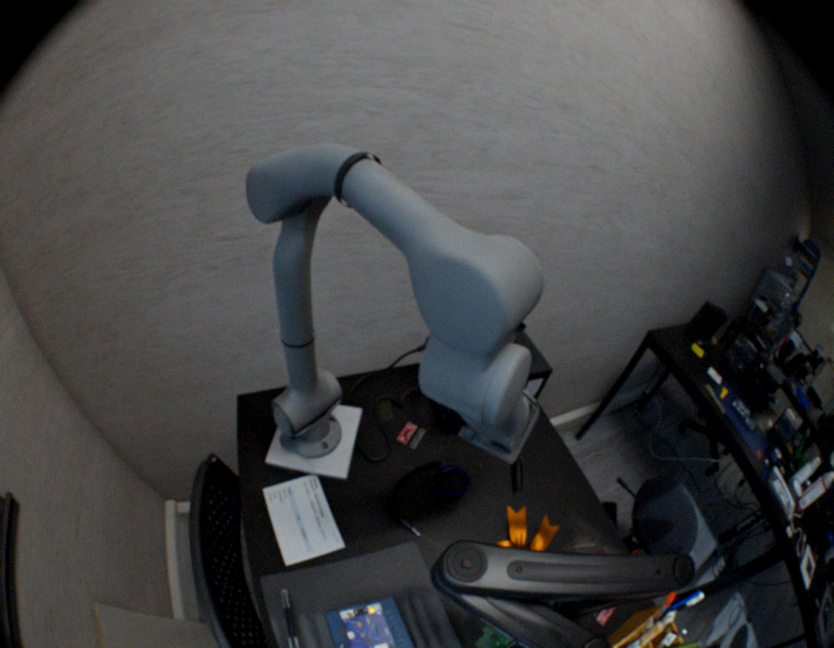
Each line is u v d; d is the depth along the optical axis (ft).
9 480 0.668
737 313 6.407
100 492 1.812
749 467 2.133
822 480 1.267
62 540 1.050
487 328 0.605
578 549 1.616
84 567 1.178
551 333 3.353
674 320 4.483
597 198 2.219
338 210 1.737
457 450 2.074
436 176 1.770
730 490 4.442
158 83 0.733
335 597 1.343
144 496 2.638
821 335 7.545
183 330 1.850
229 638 0.953
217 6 0.545
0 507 0.492
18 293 0.879
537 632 0.677
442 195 1.880
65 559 0.991
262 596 1.269
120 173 0.967
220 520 1.558
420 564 1.529
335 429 1.964
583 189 2.119
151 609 1.828
